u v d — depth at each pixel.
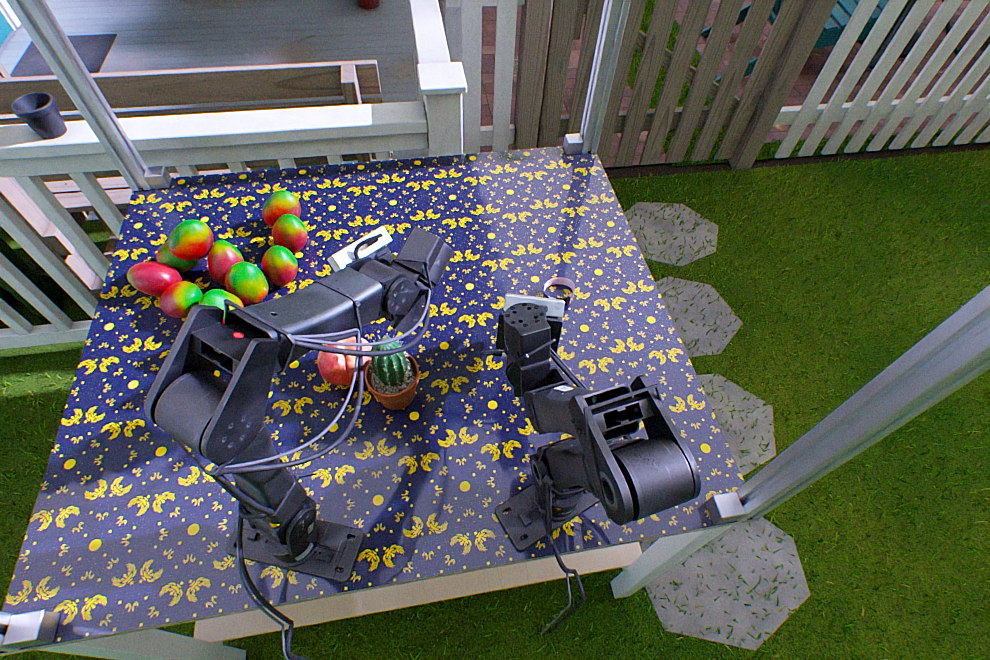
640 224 2.346
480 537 0.805
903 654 1.447
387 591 1.283
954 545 1.618
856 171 2.628
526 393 0.733
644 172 2.596
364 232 1.163
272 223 1.121
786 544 1.601
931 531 1.640
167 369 0.471
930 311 2.106
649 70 2.146
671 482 0.468
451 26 1.917
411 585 1.292
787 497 0.748
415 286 0.684
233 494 0.527
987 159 2.737
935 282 2.235
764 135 2.468
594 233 1.185
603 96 1.221
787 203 2.490
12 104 1.174
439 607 1.469
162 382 0.471
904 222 2.442
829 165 2.664
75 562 0.766
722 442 0.907
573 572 0.755
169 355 0.472
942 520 1.661
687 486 0.472
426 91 1.247
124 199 1.729
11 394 1.801
